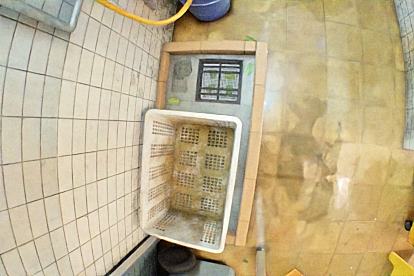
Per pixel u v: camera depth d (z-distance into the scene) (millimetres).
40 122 351
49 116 375
